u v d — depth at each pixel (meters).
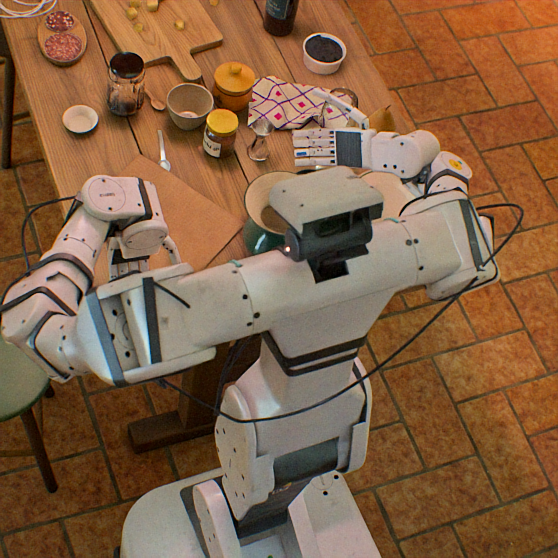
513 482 2.988
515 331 3.252
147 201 1.936
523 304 3.305
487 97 3.739
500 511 2.936
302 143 2.334
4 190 3.272
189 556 2.369
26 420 2.539
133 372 1.544
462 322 3.242
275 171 2.257
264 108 2.538
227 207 2.400
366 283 1.582
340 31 2.733
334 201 1.470
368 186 1.500
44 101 2.490
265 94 2.576
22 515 2.753
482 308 3.278
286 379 1.695
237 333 1.538
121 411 2.946
